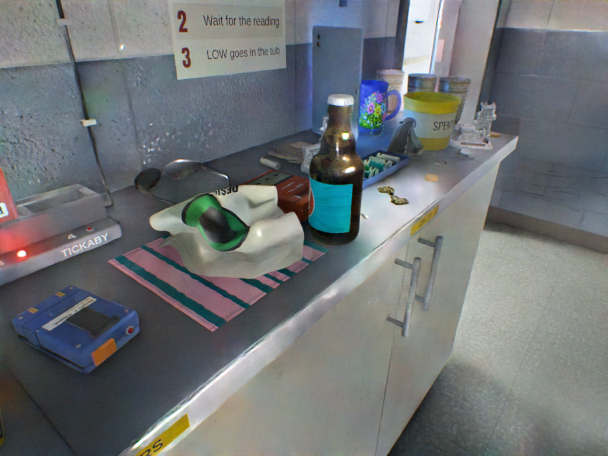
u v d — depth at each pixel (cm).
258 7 83.4
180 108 76.7
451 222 90.6
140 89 69.4
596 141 211.0
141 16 65.7
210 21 75.6
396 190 72.8
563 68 208.2
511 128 233.8
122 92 67.1
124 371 35.9
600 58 197.6
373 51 123.3
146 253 52.9
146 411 32.4
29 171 59.9
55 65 58.5
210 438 42.2
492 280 203.2
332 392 65.5
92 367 35.6
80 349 34.4
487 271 210.2
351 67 88.0
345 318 60.3
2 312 42.6
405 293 80.0
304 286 47.2
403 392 105.1
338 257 52.9
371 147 95.3
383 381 87.1
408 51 506.6
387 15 123.5
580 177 221.3
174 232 54.4
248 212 54.5
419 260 66.2
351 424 78.7
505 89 228.2
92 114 64.4
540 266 215.0
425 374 120.5
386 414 98.1
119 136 69.0
